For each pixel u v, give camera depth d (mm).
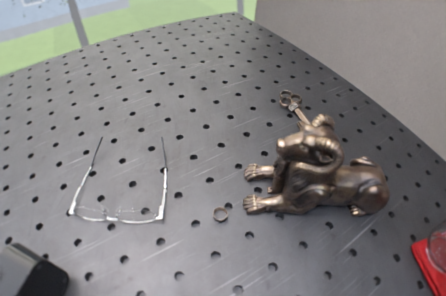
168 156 402
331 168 277
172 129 441
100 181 362
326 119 283
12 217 307
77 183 356
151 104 482
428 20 503
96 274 275
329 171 279
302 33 907
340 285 284
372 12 627
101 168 378
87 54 611
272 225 336
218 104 491
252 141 433
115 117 454
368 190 312
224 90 522
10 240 293
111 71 555
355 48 735
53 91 502
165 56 605
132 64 577
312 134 277
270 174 371
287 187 326
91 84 525
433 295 270
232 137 437
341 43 774
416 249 301
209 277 287
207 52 626
